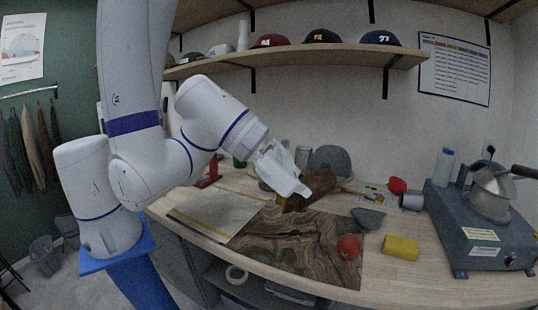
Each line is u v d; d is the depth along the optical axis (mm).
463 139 527
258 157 326
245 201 666
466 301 177
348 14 617
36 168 754
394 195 663
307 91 824
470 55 400
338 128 810
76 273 929
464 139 525
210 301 822
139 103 234
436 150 611
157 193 272
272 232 507
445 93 521
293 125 908
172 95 1254
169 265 779
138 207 245
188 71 864
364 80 690
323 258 404
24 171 646
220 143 350
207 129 340
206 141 358
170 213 575
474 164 407
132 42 204
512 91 314
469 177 541
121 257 336
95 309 718
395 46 393
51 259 815
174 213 577
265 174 290
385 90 654
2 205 572
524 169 165
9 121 491
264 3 726
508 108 350
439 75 513
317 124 851
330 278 344
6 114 589
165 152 295
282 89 876
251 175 706
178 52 1111
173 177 305
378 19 566
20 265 631
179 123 1299
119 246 341
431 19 446
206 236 484
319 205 638
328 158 653
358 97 725
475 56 387
